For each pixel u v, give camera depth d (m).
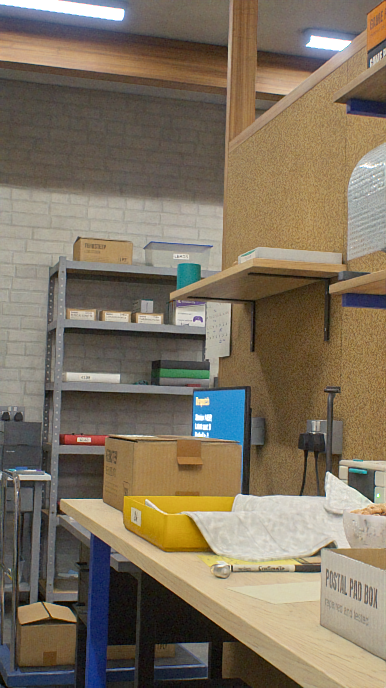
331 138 2.757
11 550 5.700
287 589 1.176
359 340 2.520
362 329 2.506
